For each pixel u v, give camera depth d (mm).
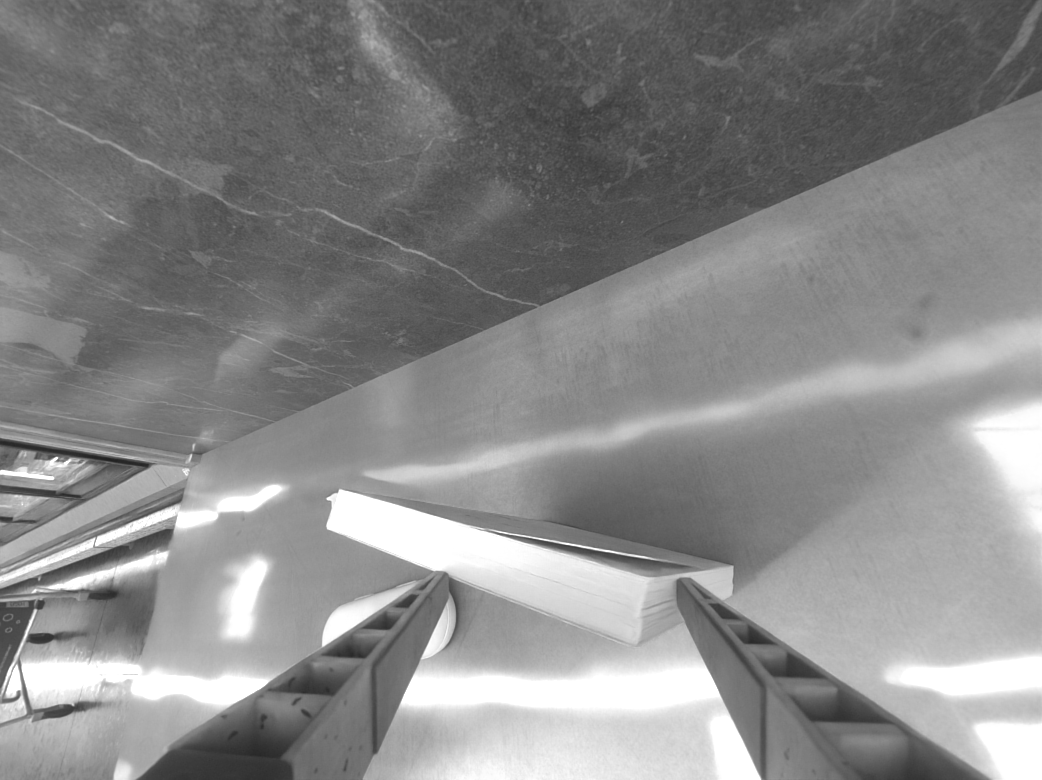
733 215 357
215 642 560
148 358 476
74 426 622
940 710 210
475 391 460
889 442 258
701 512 302
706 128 284
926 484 243
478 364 471
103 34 208
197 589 629
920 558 234
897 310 279
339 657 91
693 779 253
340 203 313
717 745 253
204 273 365
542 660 326
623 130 281
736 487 295
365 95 247
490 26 222
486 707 336
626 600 116
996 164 275
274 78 234
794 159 311
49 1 194
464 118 265
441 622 351
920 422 253
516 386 432
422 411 494
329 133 265
